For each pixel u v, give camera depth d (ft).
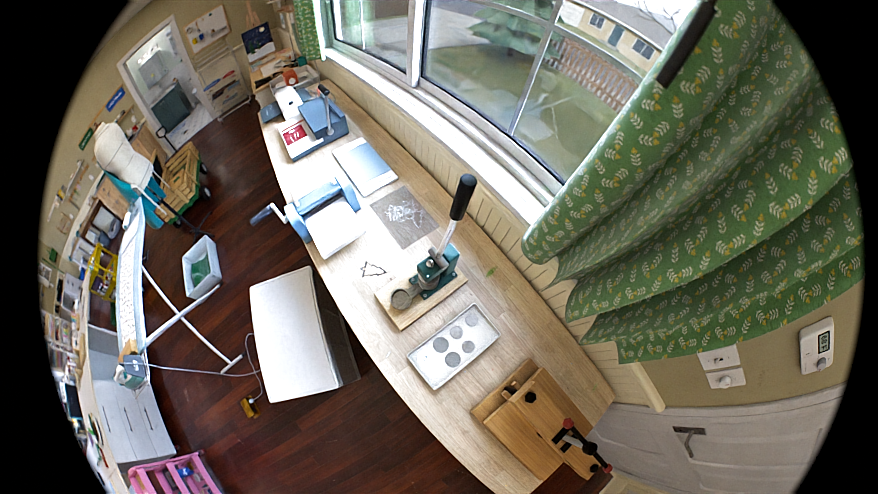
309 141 2.816
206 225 4.690
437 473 3.484
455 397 2.019
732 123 0.325
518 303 2.457
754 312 0.474
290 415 3.490
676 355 0.973
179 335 3.370
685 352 0.908
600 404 2.090
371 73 2.673
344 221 2.346
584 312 1.396
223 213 4.926
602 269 1.429
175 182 3.862
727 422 0.738
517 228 2.162
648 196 0.878
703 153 0.510
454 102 2.231
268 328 2.925
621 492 2.863
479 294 2.444
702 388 1.054
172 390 2.677
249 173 5.561
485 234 2.727
